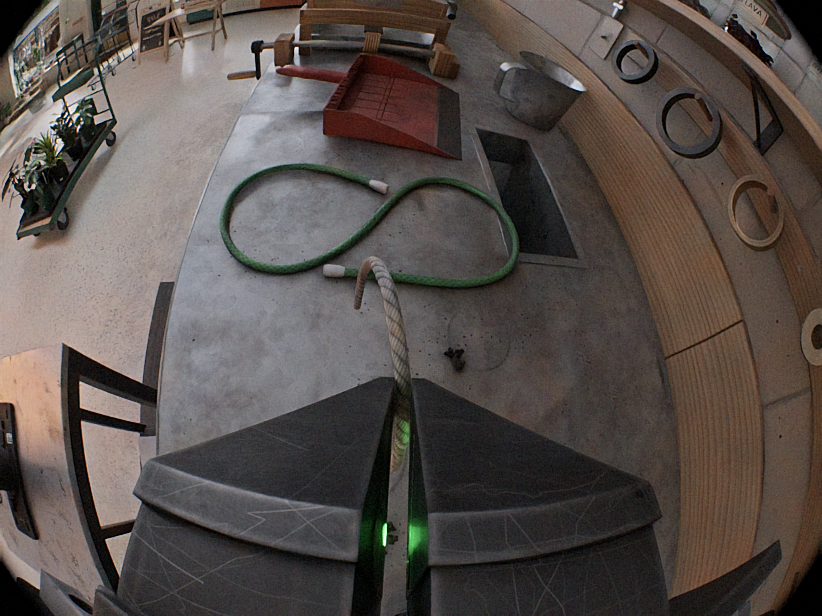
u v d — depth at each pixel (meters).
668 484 0.308
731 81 0.182
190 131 1.547
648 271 0.433
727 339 0.276
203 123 1.594
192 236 0.319
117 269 1.109
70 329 0.920
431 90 0.537
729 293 0.273
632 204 0.455
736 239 0.267
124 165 1.348
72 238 1.081
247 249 0.328
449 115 0.505
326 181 0.388
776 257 0.196
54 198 0.915
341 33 0.628
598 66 0.474
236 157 0.380
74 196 1.175
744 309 0.260
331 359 0.301
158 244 1.212
